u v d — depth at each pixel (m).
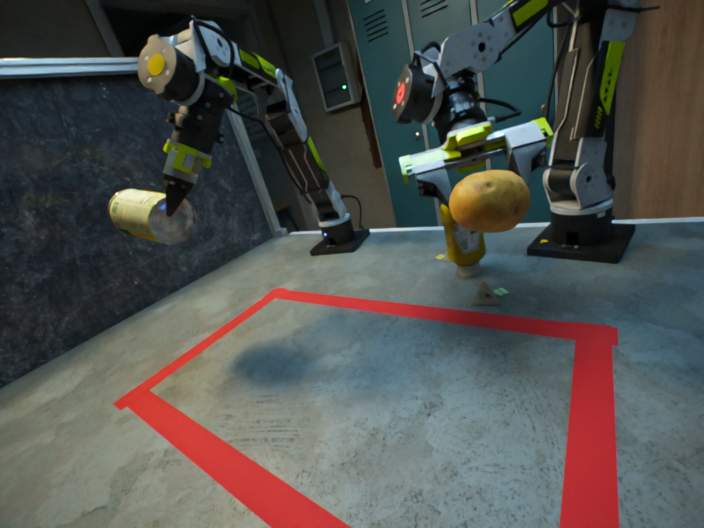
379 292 0.655
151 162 0.915
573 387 0.354
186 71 0.411
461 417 0.356
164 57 0.401
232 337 0.641
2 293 0.693
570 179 0.546
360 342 0.522
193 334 0.695
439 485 0.299
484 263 0.653
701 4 1.396
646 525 0.238
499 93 1.470
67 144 0.771
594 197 0.559
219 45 0.486
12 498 0.413
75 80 0.779
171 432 0.447
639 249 0.560
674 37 1.477
